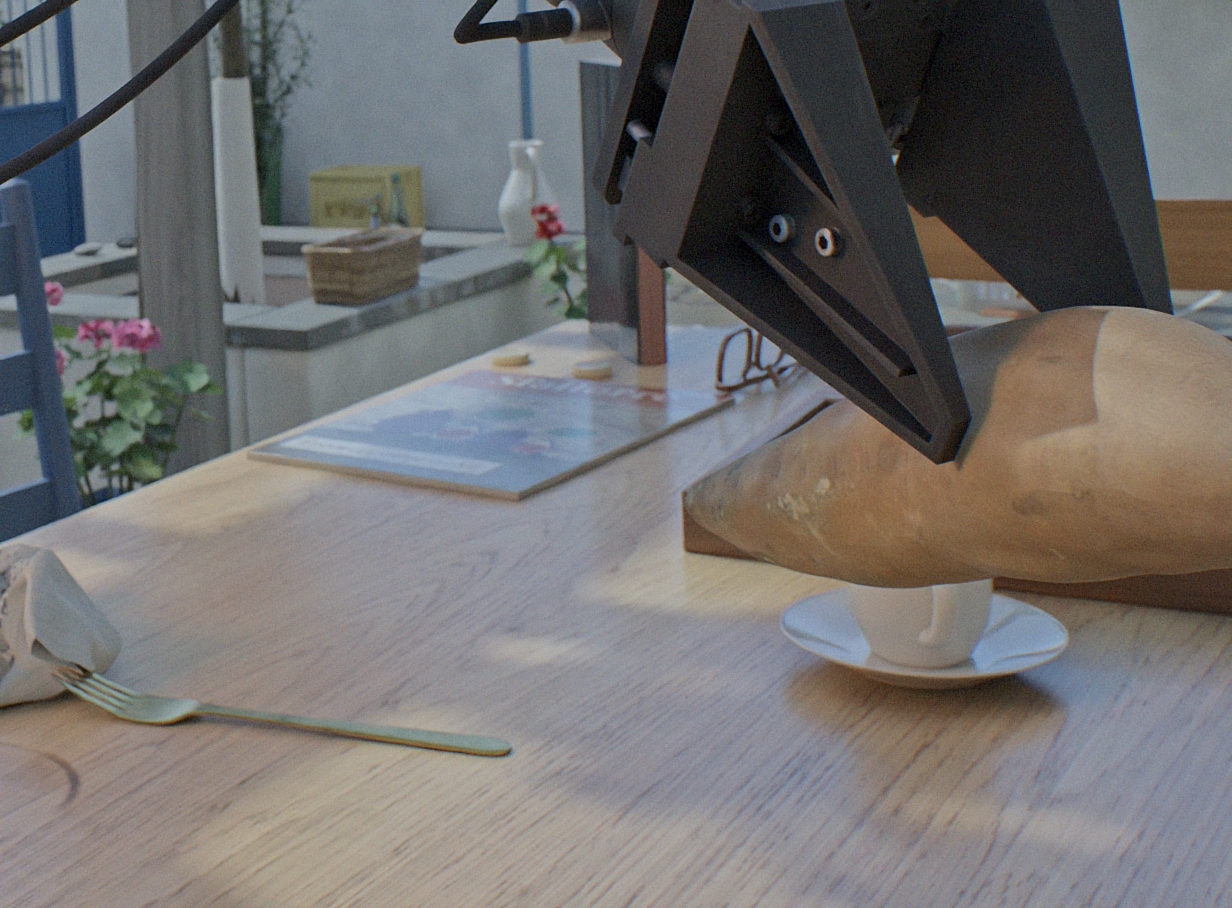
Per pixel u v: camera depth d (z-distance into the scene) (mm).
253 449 1260
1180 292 5668
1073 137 443
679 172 448
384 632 908
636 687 817
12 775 774
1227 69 6267
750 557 973
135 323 3199
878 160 417
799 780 714
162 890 666
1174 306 5494
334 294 3895
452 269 4242
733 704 791
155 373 3266
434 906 640
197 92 3483
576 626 897
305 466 1224
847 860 650
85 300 4199
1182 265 1392
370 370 3867
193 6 3469
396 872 666
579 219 7857
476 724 790
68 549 1084
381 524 1086
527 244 4500
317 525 1094
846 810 687
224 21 4438
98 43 7948
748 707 786
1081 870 631
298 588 983
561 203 7902
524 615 917
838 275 434
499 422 1283
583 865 661
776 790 708
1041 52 449
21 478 4239
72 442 3155
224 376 3562
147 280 3531
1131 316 389
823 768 723
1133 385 374
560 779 731
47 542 1101
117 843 705
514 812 706
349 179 8048
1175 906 604
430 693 828
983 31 464
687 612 904
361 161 8522
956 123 476
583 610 918
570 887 646
